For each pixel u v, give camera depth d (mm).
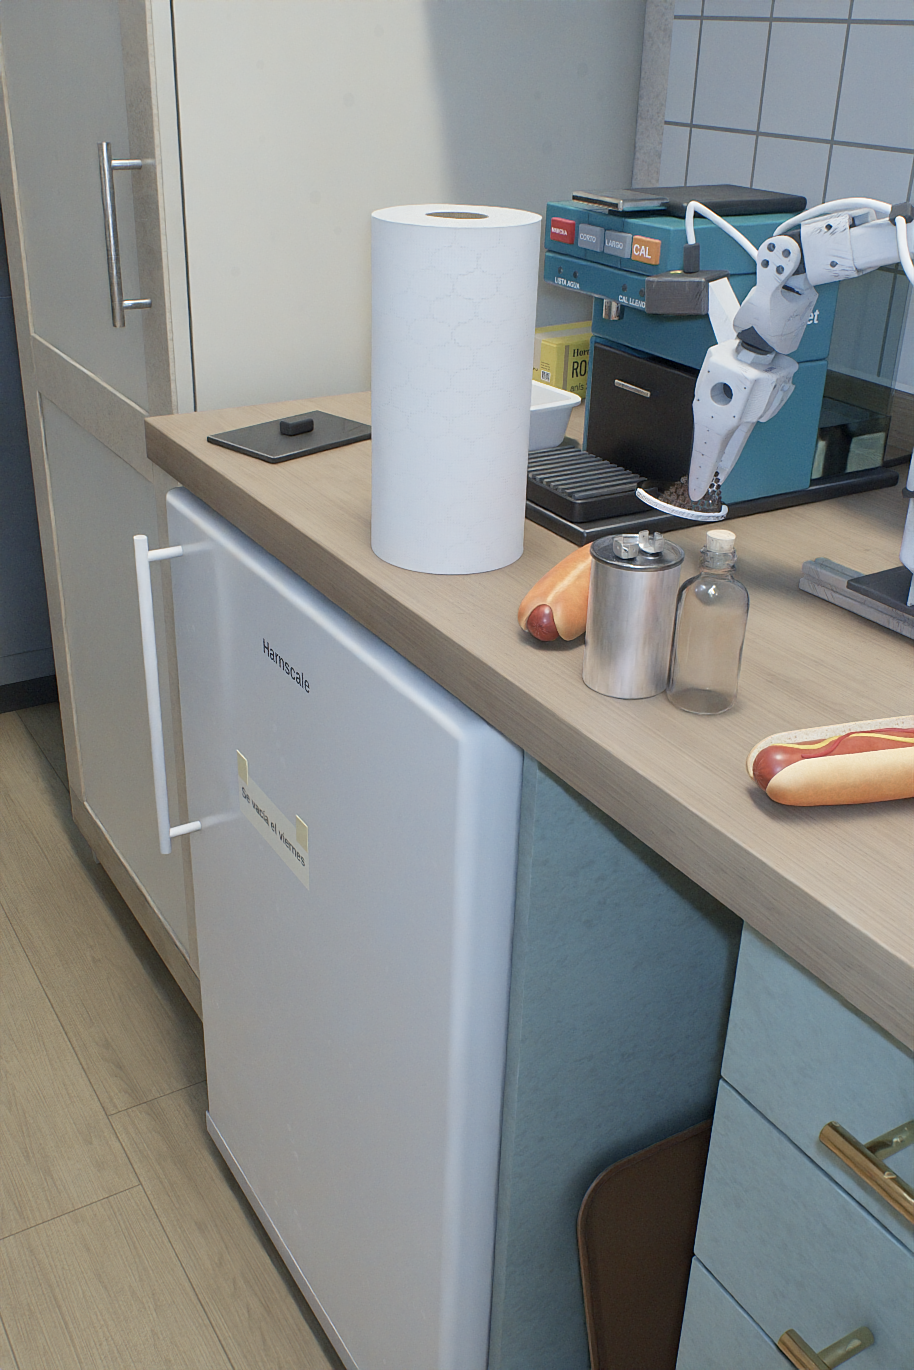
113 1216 1551
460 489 905
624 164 1489
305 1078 1261
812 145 1263
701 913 1007
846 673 807
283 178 1297
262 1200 1479
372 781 984
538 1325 1118
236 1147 1526
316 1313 1388
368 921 1047
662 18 1411
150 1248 1512
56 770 2451
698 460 867
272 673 1113
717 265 943
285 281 1340
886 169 1197
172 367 1317
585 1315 1149
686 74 1385
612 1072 1029
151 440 1263
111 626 1722
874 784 652
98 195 1407
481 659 812
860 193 1227
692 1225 1130
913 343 1211
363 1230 1211
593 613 760
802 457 1064
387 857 990
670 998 1030
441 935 938
